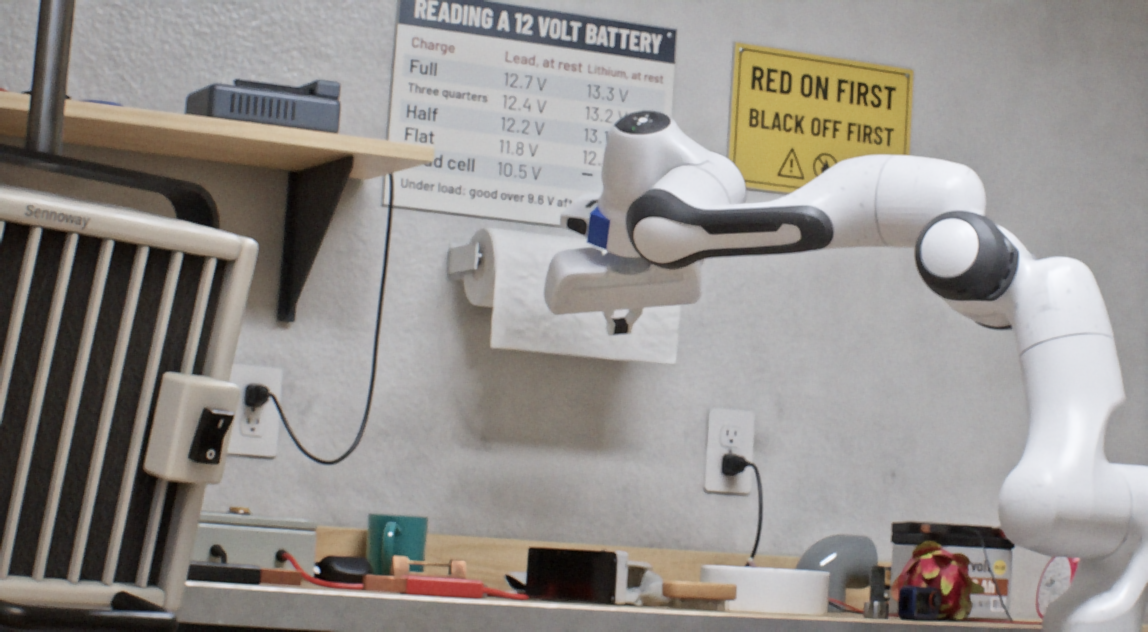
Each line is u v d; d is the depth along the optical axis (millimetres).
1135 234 4319
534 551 3241
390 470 3698
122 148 3538
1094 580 3112
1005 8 4240
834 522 4015
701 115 3973
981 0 4220
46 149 885
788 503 3982
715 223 3332
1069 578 3523
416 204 3747
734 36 4010
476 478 3756
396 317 3722
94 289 864
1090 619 3051
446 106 3781
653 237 3356
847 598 3990
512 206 3815
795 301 4018
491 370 3782
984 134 4200
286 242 3645
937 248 3178
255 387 3582
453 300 3764
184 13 3617
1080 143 4284
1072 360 3131
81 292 864
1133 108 4339
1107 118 4313
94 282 864
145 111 3333
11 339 839
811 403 4015
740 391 3962
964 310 3239
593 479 3839
